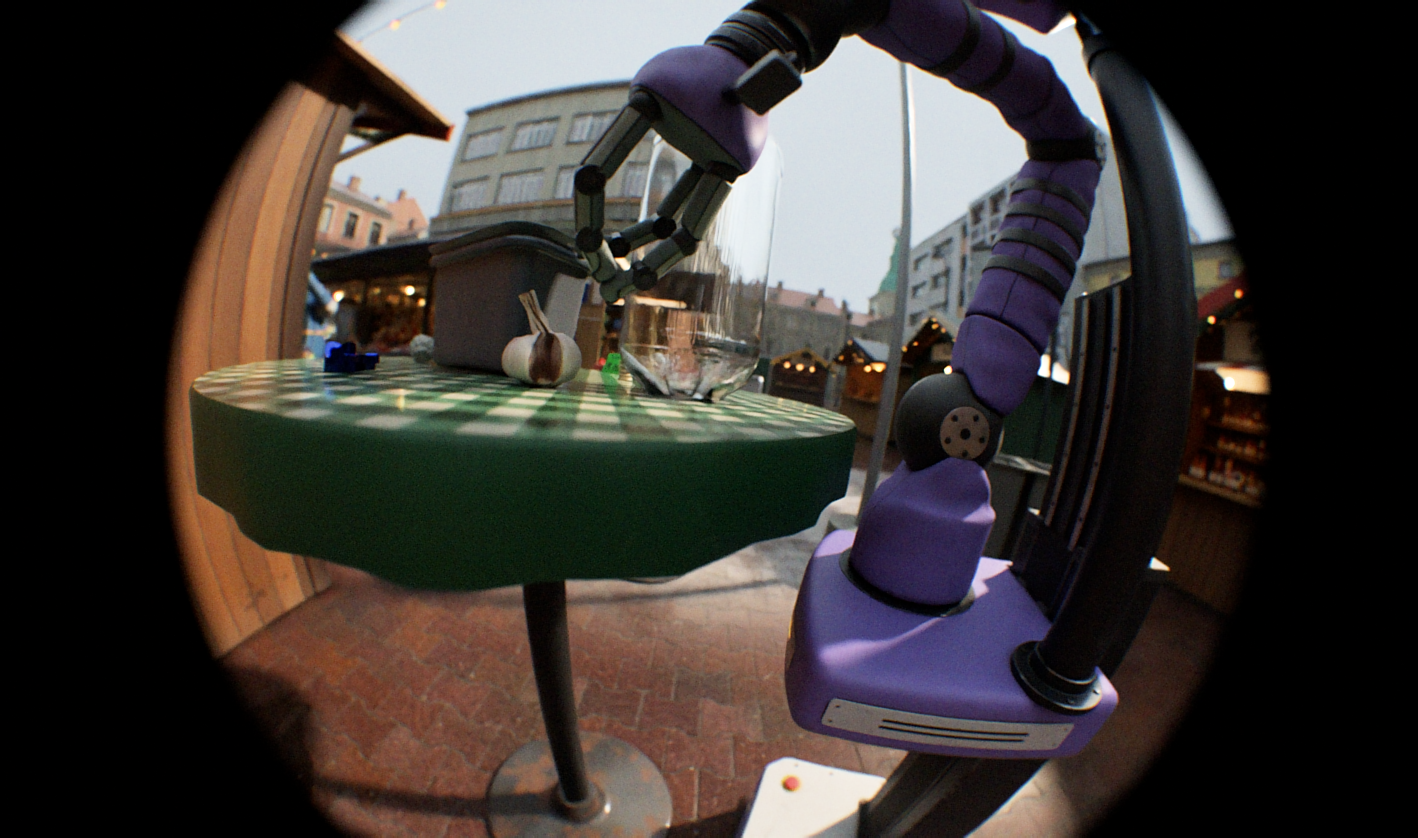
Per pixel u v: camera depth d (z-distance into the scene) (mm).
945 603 277
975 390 271
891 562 299
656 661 1160
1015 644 217
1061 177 195
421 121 1015
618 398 223
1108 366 234
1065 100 143
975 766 250
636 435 116
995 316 265
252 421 57
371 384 143
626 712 905
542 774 602
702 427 152
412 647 874
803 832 417
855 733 202
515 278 274
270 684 400
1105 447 230
